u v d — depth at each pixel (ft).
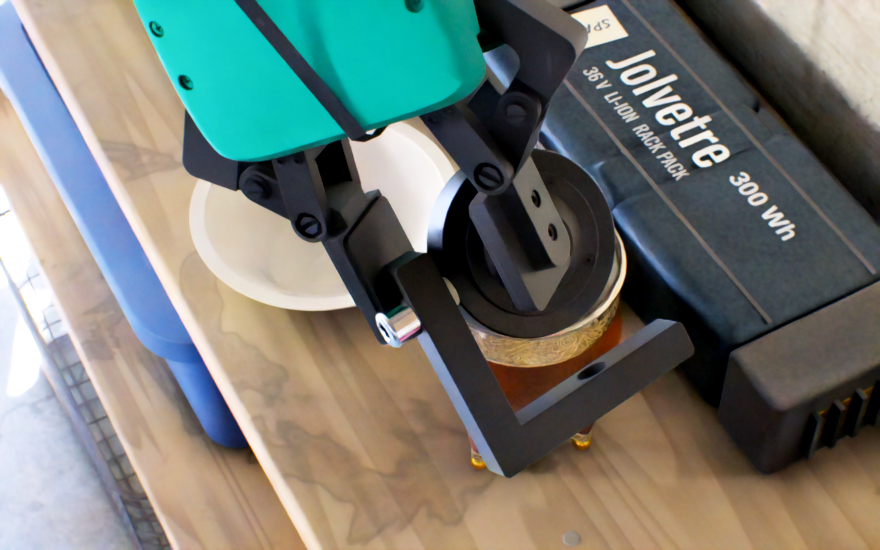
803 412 2.476
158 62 3.170
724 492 2.564
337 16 1.556
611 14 2.977
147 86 3.129
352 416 2.654
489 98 1.671
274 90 1.630
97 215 4.069
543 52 1.567
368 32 1.556
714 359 2.559
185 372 4.140
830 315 2.551
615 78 2.876
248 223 2.787
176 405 4.525
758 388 2.472
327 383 2.695
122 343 4.658
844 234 2.651
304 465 2.595
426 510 2.544
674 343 1.851
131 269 3.961
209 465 4.403
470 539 2.512
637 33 2.949
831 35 2.848
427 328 1.748
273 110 1.646
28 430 6.147
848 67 2.837
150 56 3.181
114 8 3.269
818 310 2.562
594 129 2.798
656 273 2.632
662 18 2.974
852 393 2.517
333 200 1.754
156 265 2.896
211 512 4.311
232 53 1.621
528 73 1.585
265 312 2.787
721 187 2.715
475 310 1.776
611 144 2.776
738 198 2.700
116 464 6.055
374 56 1.570
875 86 2.785
